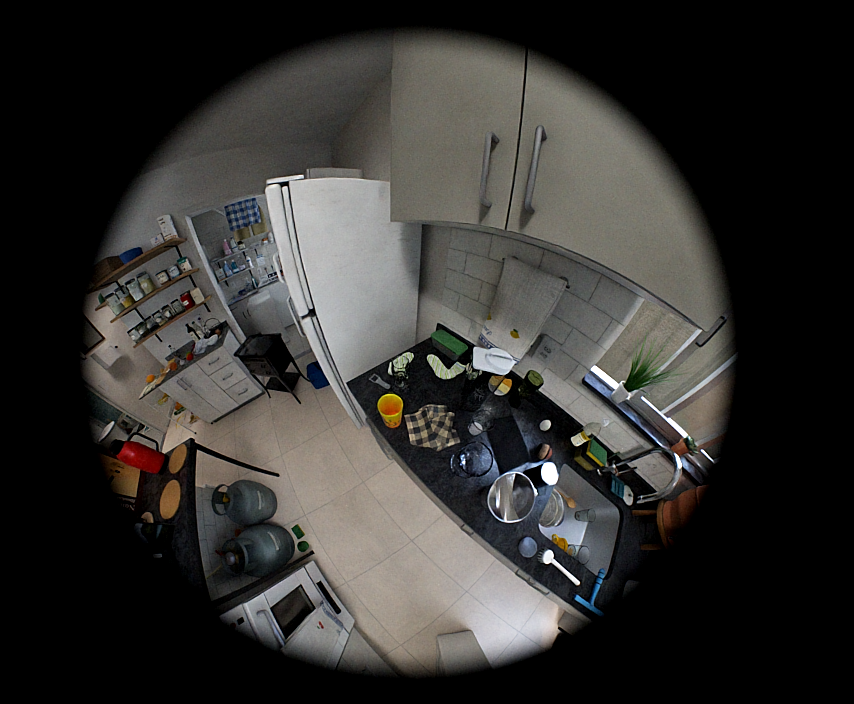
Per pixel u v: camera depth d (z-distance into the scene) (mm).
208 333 850
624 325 221
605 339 284
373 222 483
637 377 209
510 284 444
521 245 396
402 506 895
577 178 75
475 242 522
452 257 642
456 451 484
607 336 276
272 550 350
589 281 272
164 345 570
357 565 513
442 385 696
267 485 824
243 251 1659
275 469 954
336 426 1376
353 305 655
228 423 1139
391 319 852
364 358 880
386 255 611
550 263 350
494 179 160
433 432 532
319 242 414
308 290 529
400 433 536
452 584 411
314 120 365
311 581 294
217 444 919
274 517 643
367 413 589
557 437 466
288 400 1520
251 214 963
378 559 566
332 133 561
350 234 463
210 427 1021
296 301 478
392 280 710
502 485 290
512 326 502
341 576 428
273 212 262
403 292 797
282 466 992
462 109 92
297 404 1500
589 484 295
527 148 91
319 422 1384
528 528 247
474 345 777
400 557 588
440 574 479
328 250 451
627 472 212
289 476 943
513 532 250
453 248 613
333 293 563
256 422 1247
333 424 1388
